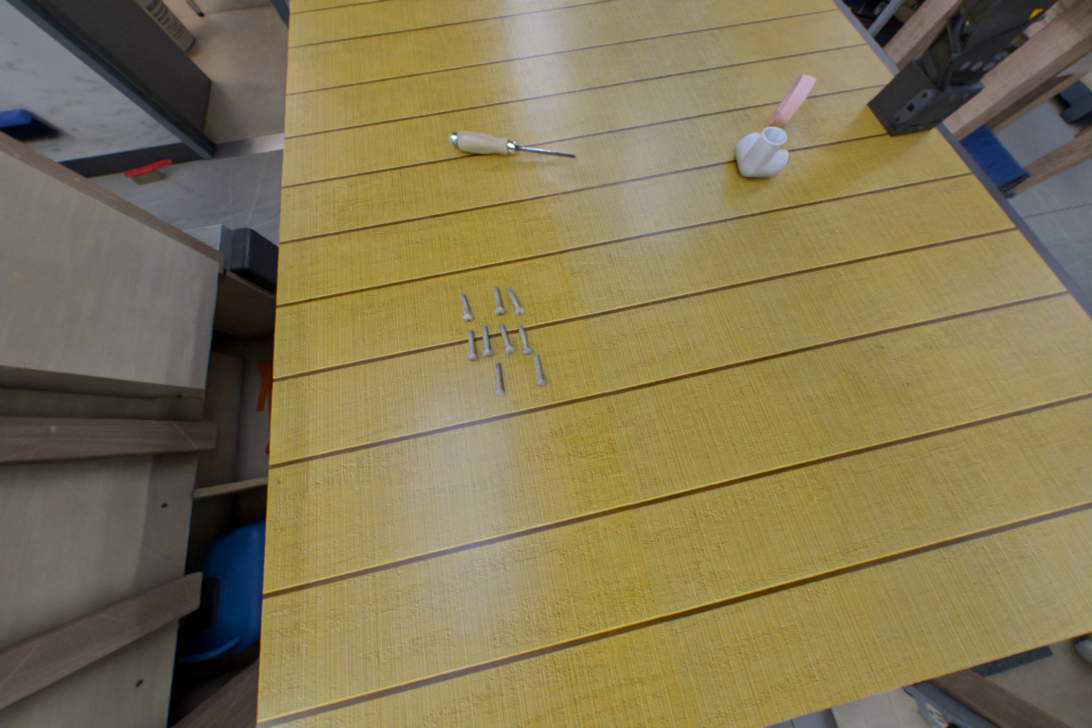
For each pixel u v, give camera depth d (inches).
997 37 15.29
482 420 14.83
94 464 16.98
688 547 13.17
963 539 13.18
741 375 15.38
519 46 22.94
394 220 18.35
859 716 29.46
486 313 16.50
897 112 19.15
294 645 12.27
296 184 19.22
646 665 11.99
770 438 14.47
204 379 20.41
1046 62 26.18
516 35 23.32
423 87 21.71
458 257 17.55
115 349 16.31
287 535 13.43
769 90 21.35
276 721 11.58
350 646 12.24
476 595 12.72
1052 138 63.26
